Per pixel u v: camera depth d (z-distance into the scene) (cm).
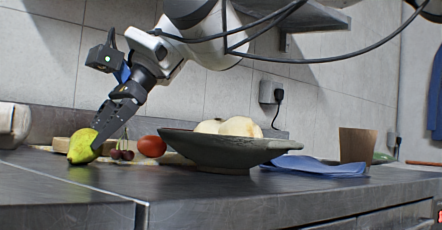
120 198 45.3
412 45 296.3
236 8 169.2
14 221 35.4
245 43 76.3
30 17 111.8
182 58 82.8
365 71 259.0
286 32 191.9
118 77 80.4
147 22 140.7
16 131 87.8
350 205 78.9
